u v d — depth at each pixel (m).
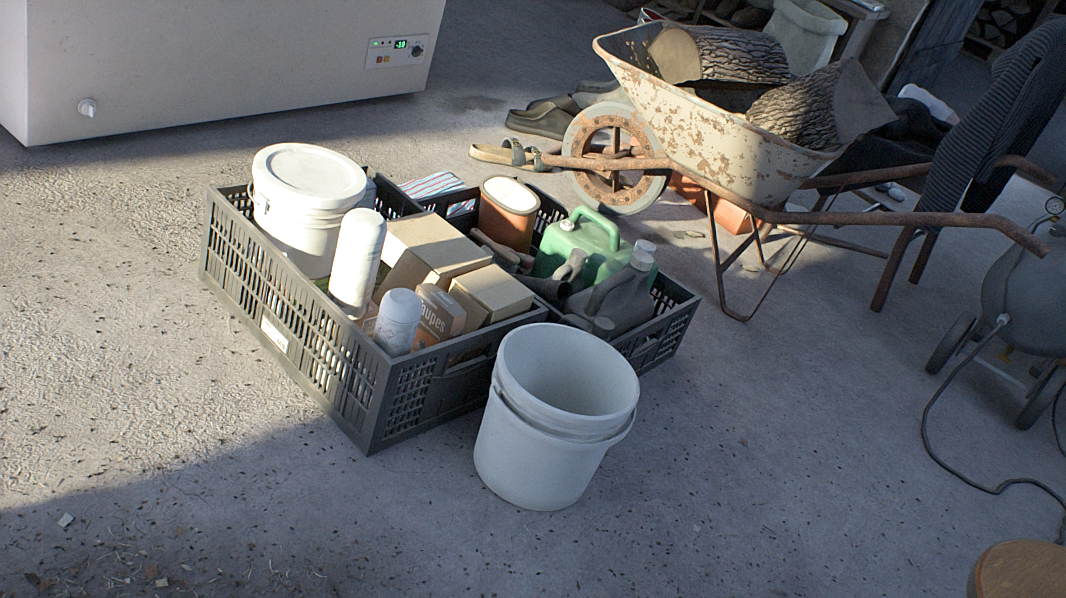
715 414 2.068
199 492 1.467
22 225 1.886
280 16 2.408
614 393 1.705
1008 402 2.529
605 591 1.548
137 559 1.336
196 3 2.194
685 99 2.207
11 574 1.258
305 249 1.757
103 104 2.153
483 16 4.015
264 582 1.367
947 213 2.030
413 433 1.707
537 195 2.333
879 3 4.510
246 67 2.415
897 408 2.326
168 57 2.217
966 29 5.319
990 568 1.164
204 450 1.541
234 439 1.581
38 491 1.380
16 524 1.324
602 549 1.626
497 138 2.972
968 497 2.095
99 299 1.771
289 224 1.721
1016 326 2.268
